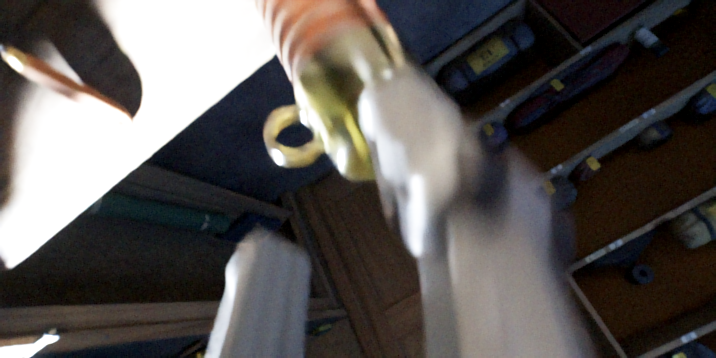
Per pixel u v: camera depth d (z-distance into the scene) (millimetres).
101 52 291
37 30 259
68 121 327
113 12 271
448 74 1957
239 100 1629
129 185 1516
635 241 1488
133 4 273
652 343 1359
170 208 1680
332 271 2241
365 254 2281
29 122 312
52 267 1448
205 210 1911
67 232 1578
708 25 1765
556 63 1965
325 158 2329
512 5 1846
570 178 1801
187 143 1706
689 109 1595
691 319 1394
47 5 250
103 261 1646
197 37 316
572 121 1919
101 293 1558
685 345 1305
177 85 346
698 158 1660
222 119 1678
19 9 245
